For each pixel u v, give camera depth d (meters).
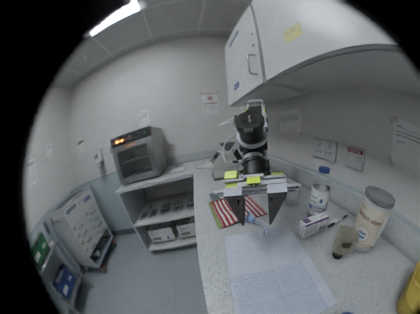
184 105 1.286
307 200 0.550
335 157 0.468
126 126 1.120
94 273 0.780
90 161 1.033
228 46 0.584
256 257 0.319
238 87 0.648
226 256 0.330
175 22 0.461
